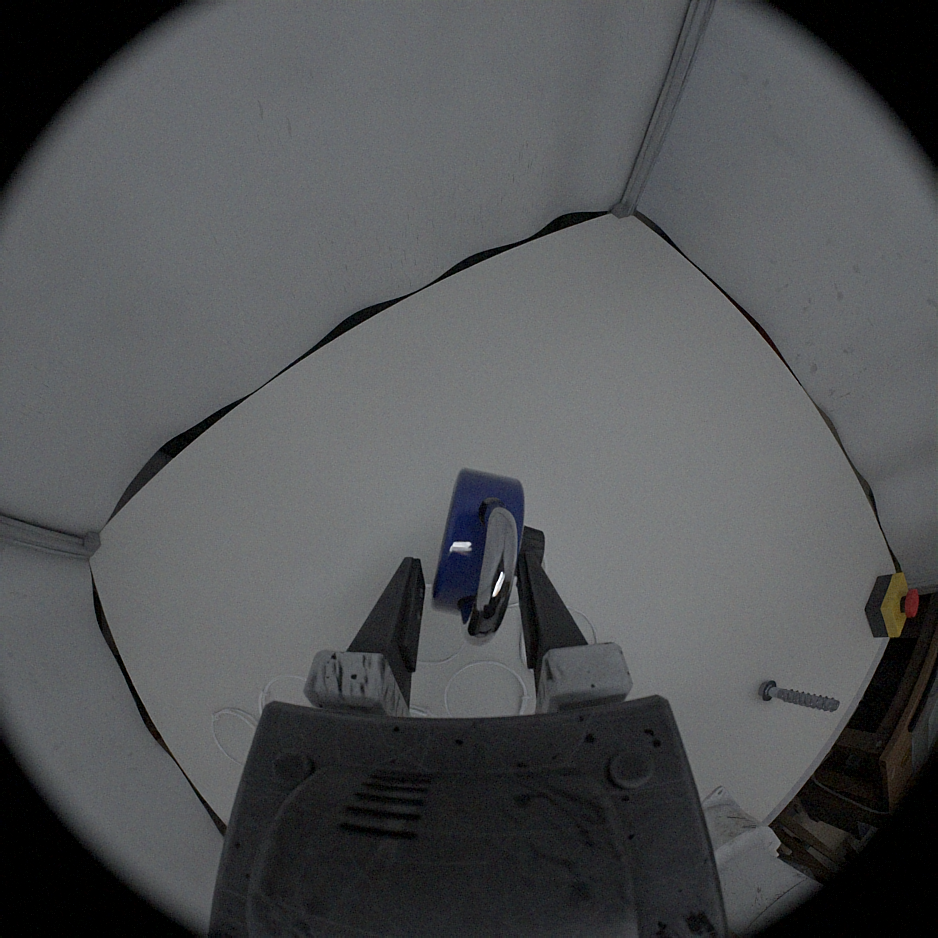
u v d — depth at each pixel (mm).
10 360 106
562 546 313
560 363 367
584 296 399
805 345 353
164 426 304
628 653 285
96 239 114
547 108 245
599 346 377
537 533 121
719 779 237
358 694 55
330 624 284
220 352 275
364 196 250
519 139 273
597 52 197
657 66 215
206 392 306
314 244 268
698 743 254
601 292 403
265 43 88
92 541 268
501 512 82
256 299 263
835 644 278
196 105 97
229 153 144
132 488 464
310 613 286
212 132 122
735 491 334
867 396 295
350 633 283
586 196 427
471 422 344
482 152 276
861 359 274
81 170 68
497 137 264
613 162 370
